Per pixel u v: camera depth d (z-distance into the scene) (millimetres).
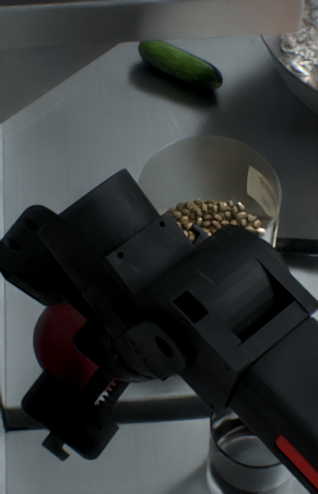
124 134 1283
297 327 616
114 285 679
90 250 678
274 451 625
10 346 1140
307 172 1256
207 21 762
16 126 1288
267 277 623
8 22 750
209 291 613
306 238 1210
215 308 611
